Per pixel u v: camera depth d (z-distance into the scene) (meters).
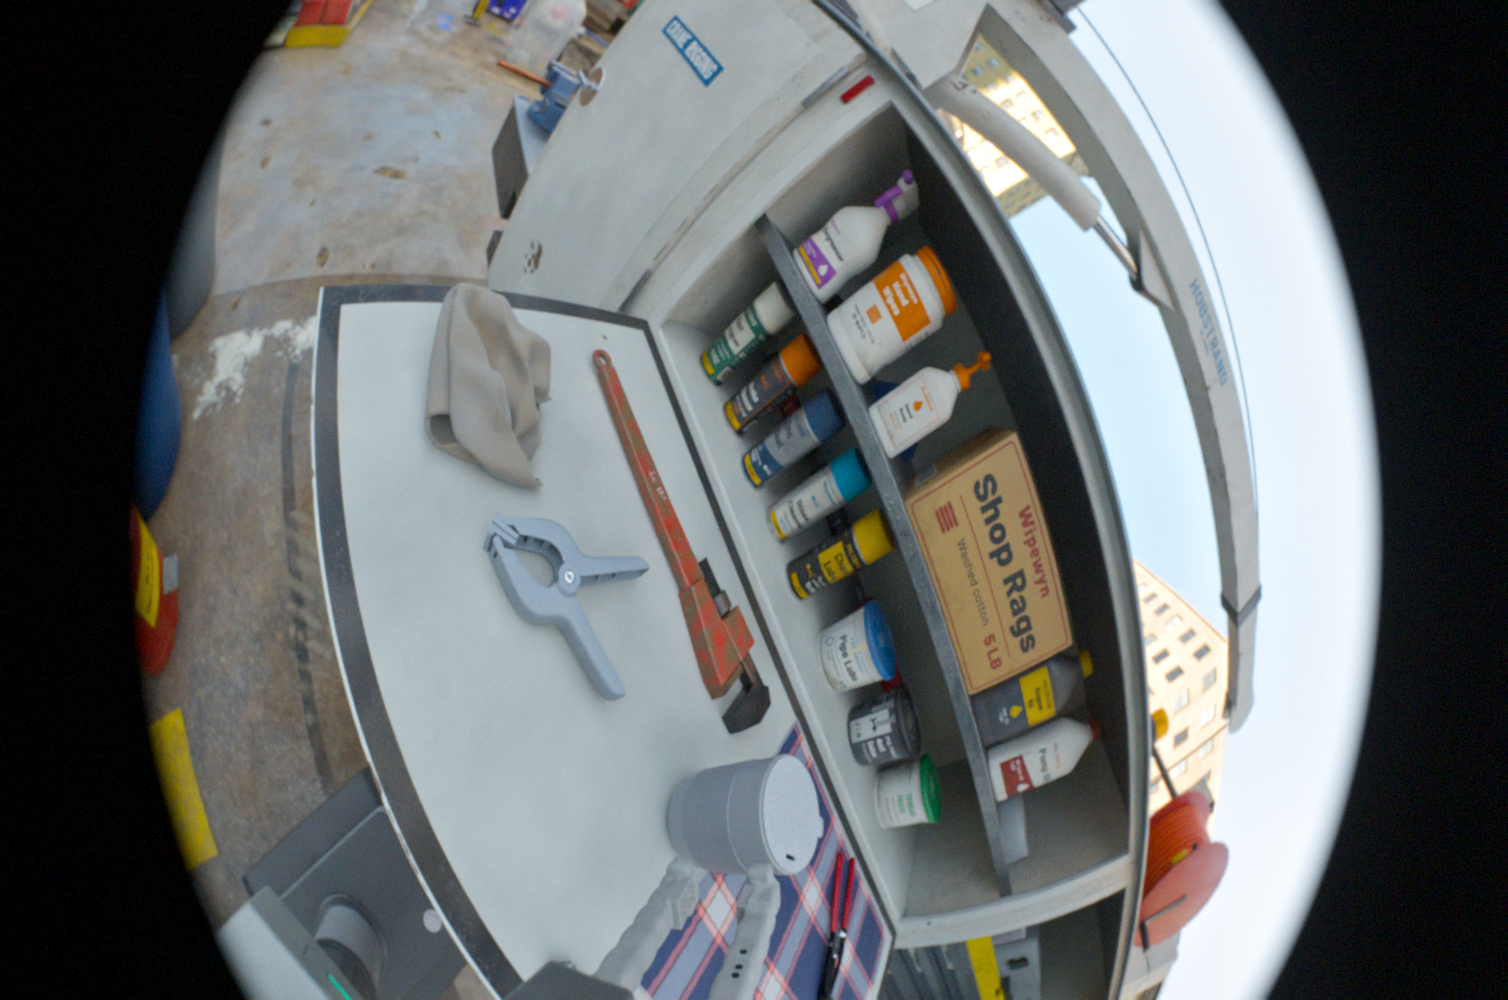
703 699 0.435
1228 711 0.556
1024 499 0.459
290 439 0.531
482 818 0.201
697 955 0.286
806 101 0.401
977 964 0.567
